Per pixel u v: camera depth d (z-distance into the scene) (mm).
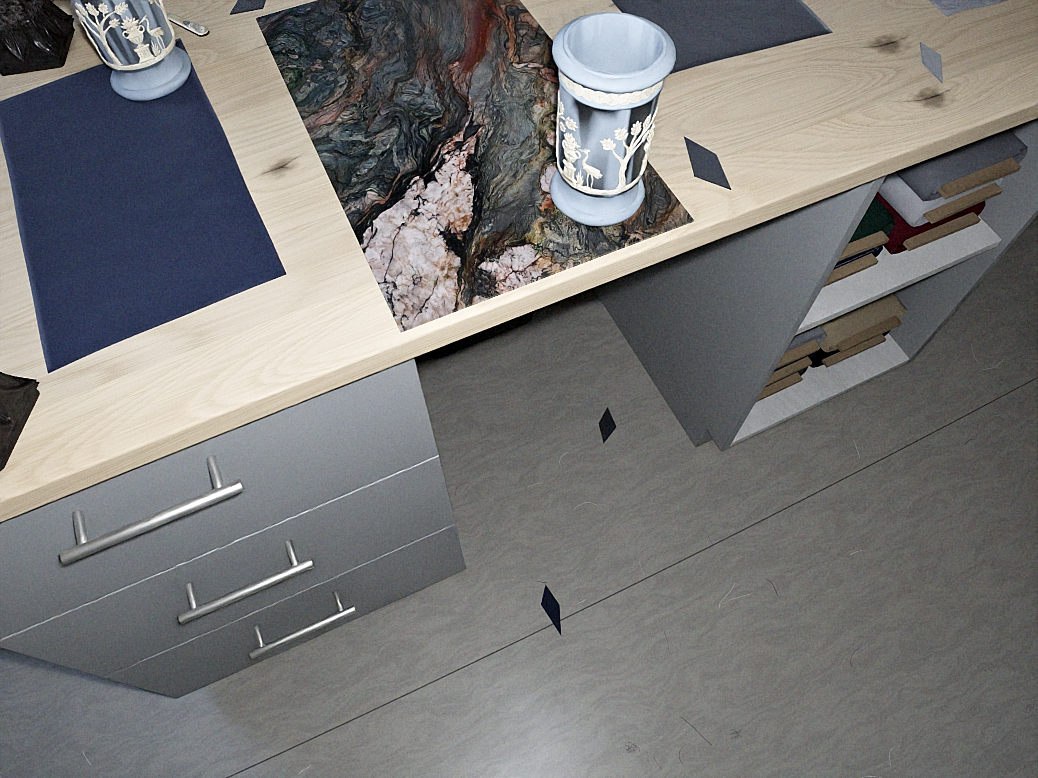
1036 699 1309
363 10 845
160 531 740
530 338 1697
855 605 1400
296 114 763
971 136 774
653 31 568
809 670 1342
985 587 1414
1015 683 1324
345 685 1330
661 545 1460
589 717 1305
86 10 680
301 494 811
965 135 766
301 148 738
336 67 794
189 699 1315
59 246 676
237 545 844
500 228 680
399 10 845
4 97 784
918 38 832
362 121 752
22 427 582
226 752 1272
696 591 1415
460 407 1610
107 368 611
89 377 607
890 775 1252
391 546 1068
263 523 827
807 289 994
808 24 839
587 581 1425
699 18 843
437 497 992
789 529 1475
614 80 538
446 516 1066
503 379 1645
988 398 1622
